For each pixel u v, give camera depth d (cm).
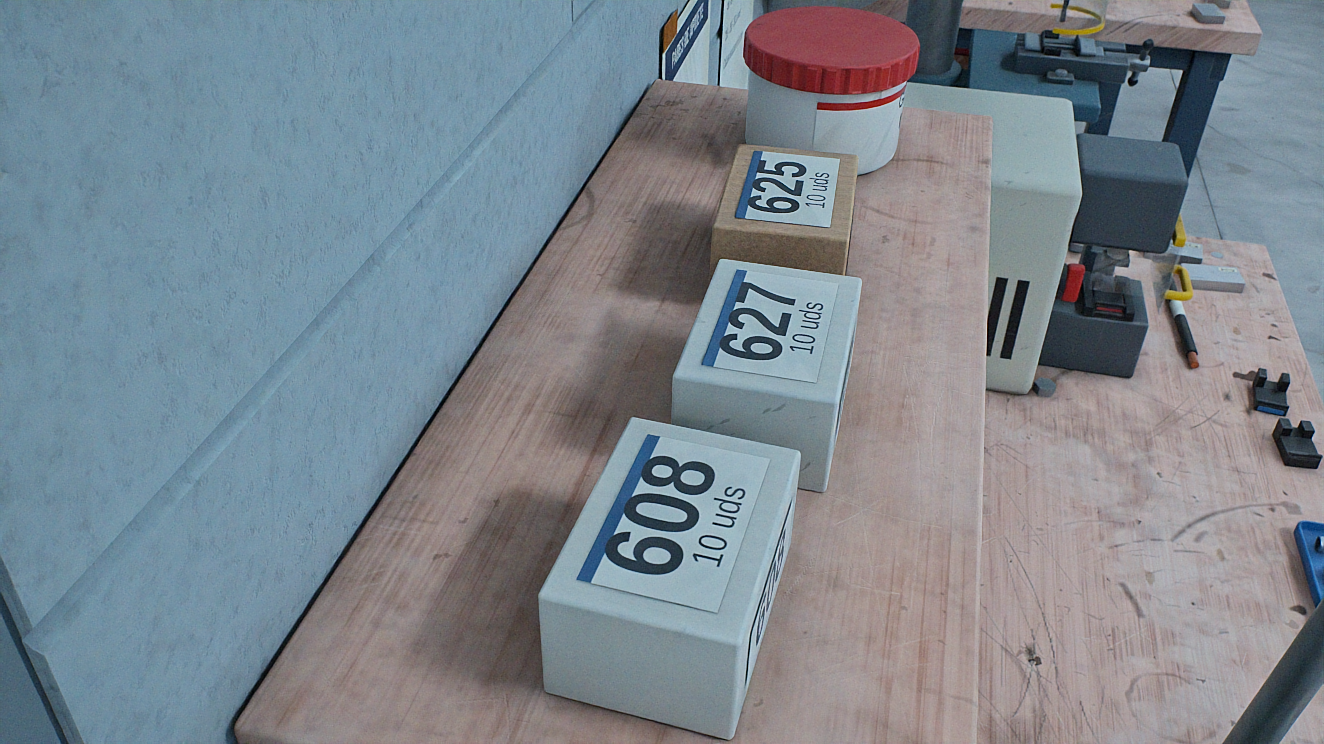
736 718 31.0
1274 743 45.9
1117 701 95.6
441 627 34.3
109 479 25.1
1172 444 122.9
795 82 55.5
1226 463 120.5
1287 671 44.0
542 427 42.0
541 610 30.3
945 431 42.2
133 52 23.7
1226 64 218.2
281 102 29.4
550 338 46.6
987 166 60.1
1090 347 131.0
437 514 38.2
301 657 33.3
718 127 63.4
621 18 60.7
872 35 57.9
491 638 34.0
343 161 33.1
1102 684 96.9
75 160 22.5
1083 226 122.9
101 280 23.8
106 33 22.8
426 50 37.5
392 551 36.8
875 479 40.0
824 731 31.6
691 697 30.6
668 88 67.7
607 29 58.4
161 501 27.5
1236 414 127.3
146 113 24.4
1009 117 127.1
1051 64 183.6
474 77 41.9
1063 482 117.6
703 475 33.9
